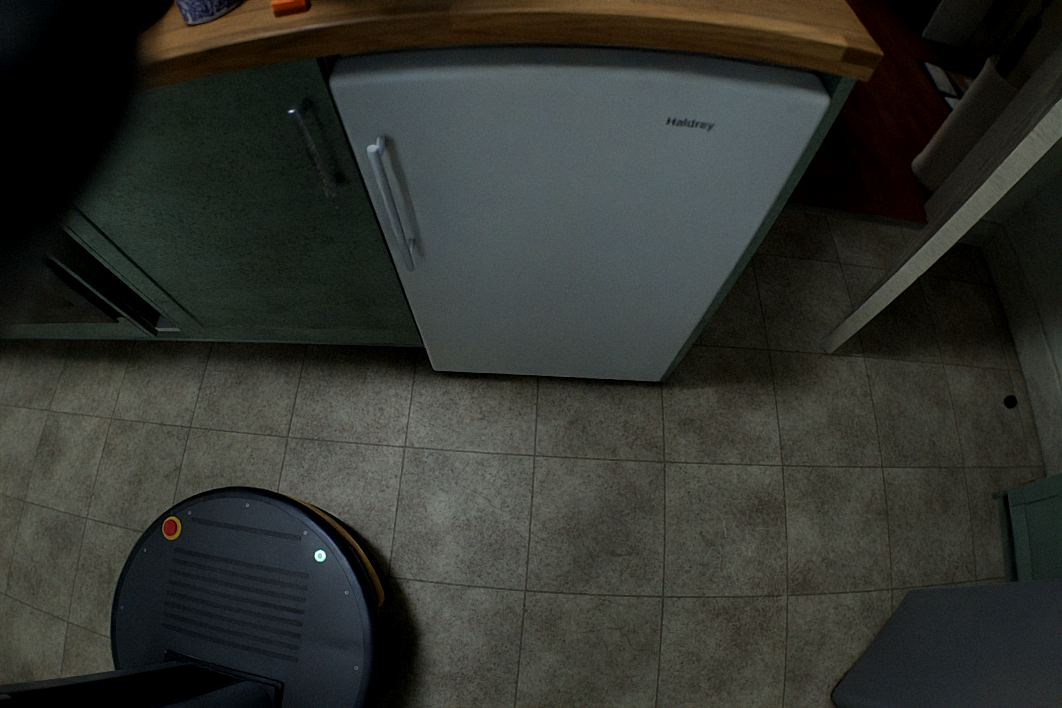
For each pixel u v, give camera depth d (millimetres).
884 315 1141
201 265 901
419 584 1078
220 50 438
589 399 1181
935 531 917
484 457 1165
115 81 64
